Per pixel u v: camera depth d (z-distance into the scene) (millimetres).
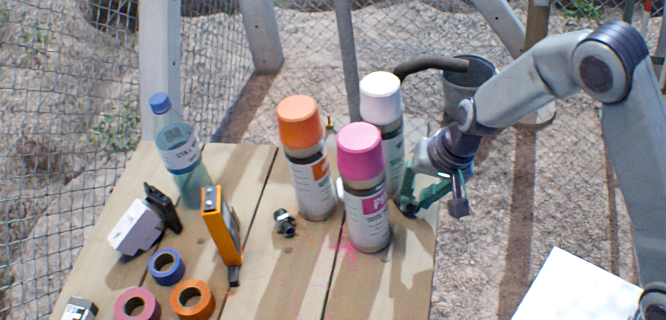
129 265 902
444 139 741
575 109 2155
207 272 875
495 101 629
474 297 1622
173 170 906
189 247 917
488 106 645
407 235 880
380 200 786
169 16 1561
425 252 851
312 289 829
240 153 1069
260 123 2340
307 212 910
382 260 850
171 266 892
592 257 1648
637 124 457
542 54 526
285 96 2451
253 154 1062
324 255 873
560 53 504
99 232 965
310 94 2437
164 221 946
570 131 2069
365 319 781
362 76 2484
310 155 817
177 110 1655
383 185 775
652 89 448
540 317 911
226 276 866
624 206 1768
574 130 2069
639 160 475
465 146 727
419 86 2382
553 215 1795
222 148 1087
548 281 961
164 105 835
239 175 1026
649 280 526
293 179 866
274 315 804
